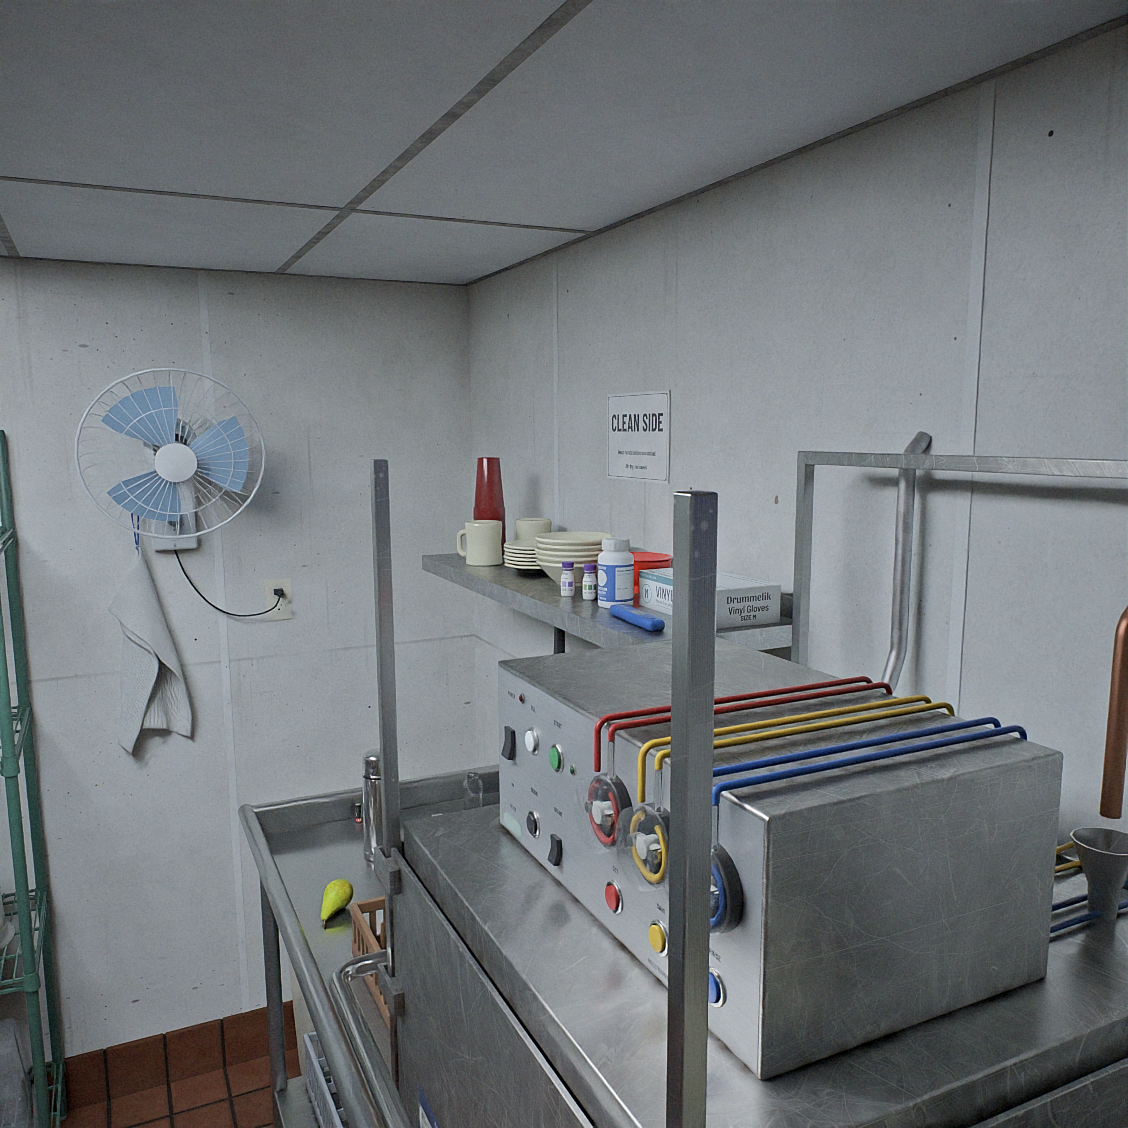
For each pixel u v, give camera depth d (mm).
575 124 1289
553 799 972
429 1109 1053
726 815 692
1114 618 1044
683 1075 540
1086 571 1070
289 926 1729
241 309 2508
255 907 2739
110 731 2508
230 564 2582
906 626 1283
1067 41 1028
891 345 1308
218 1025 2728
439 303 2735
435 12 943
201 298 2461
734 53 1051
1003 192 1132
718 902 686
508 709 1068
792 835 658
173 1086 2674
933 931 734
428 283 2701
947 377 1226
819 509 1464
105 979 2586
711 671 510
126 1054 2628
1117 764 877
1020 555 1146
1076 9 953
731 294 1627
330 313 2607
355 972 1185
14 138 1345
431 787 2459
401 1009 1122
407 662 2838
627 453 1979
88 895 2539
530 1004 799
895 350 1302
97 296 2360
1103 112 1015
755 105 1218
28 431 2335
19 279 2284
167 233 1974
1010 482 1152
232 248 2148
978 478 1193
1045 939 795
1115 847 915
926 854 719
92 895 2543
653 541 1918
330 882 1934
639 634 1428
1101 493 1047
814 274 1437
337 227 1957
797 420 1496
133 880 2583
